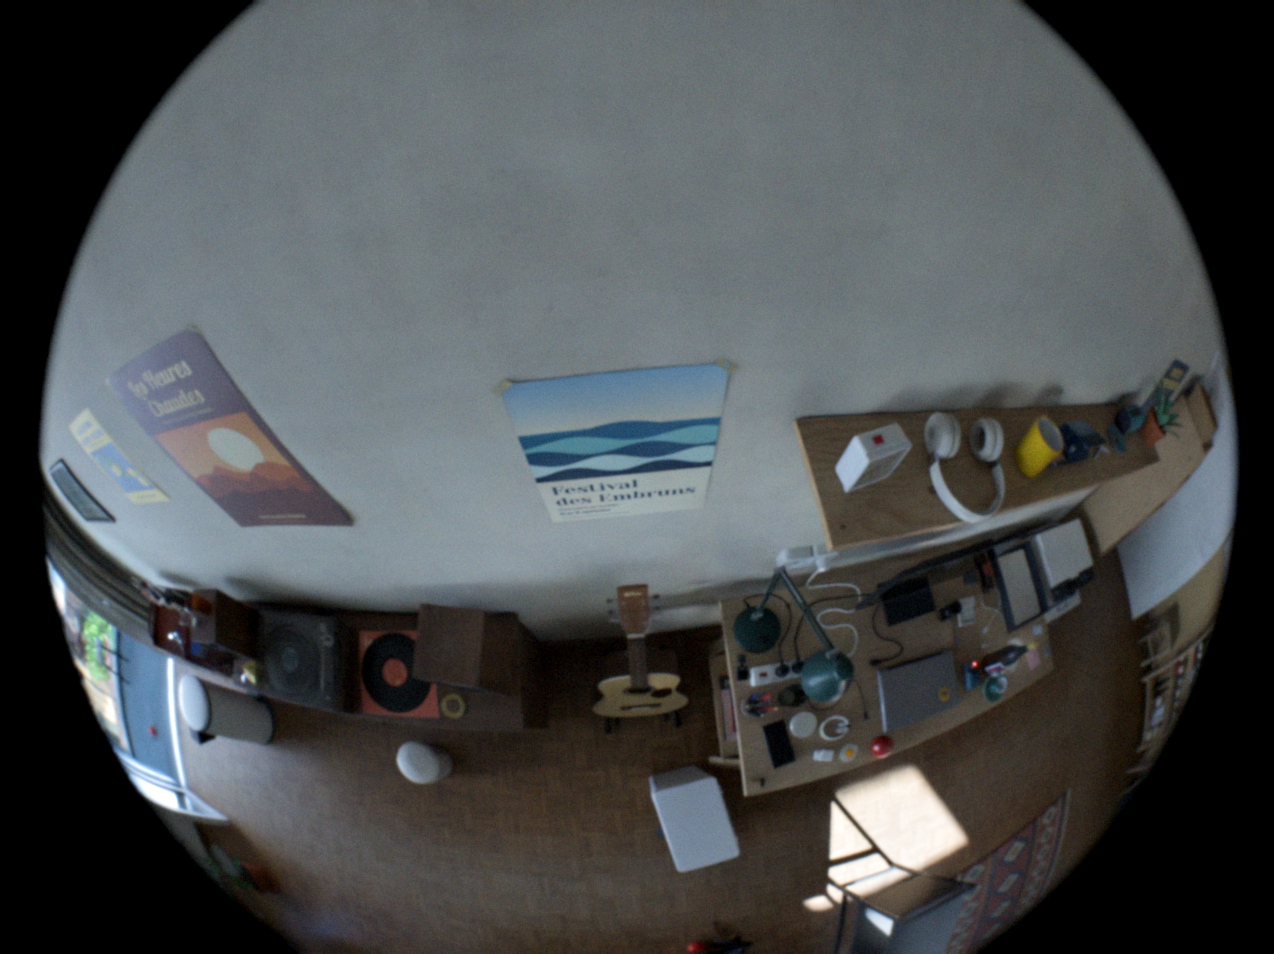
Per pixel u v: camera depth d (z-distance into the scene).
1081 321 0.535
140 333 0.346
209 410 0.528
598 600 1.489
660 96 0.310
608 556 1.159
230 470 0.677
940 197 0.386
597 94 0.304
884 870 1.278
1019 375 0.674
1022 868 0.983
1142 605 1.684
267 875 0.981
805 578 1.562
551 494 0.866
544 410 0.661
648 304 0.522
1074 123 0.218
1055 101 0.206
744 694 1.280
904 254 0.463
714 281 0.500
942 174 0.359
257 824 1.241
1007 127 0.277
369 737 1.738
